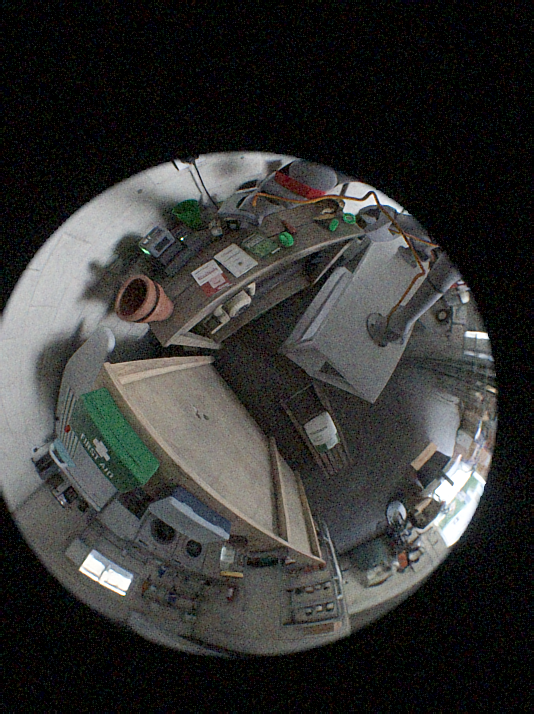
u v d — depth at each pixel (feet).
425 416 3.663
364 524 6.351
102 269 0.777
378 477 4.841
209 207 0.740
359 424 4.133
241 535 1.304
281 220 0.788
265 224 0.834
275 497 2.430
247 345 3.747
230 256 1.018
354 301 1.077
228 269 1.072
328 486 5.086
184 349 2.771
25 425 0.897
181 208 0.585
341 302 1.108
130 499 5.606
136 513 5.605
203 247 0.990
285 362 3.797
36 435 1.319
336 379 2.248
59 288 0.482
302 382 3.919
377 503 5.522
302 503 3.536
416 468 3.993
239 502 1.558
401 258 0.639
